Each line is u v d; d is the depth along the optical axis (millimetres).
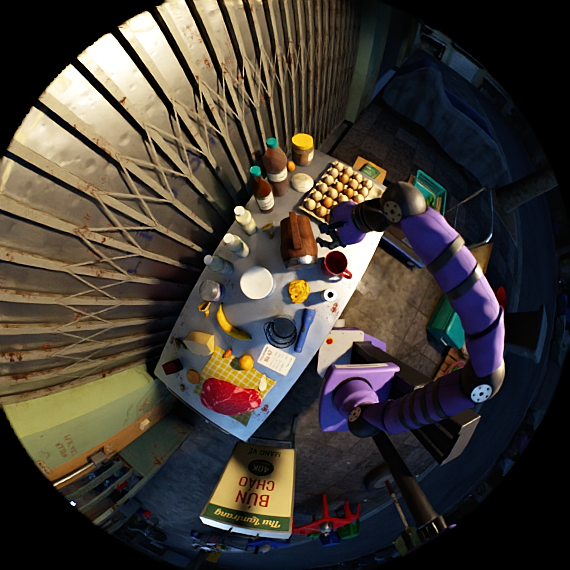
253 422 678
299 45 350
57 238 228
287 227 617
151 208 507
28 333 155
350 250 699
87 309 412
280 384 683
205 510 396
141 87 185
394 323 1356
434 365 1264
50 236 203
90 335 451
